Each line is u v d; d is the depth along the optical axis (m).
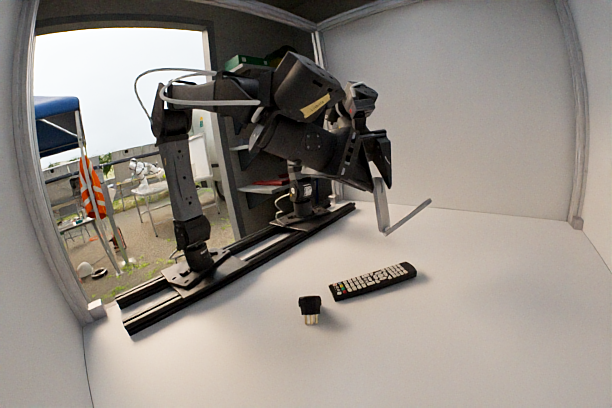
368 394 0.242
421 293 0.423
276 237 0.817
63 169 4.516
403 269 0.480
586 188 0.413
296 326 0.396
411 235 0.681
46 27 0.563
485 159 0.688
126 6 0.886
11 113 0.223
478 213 0.742
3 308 0.110
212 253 0.626
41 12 0.490
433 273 0.477
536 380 0.161
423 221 0.766
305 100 0.246
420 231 0.696
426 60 0.709
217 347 0.355
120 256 2.647
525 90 0.510
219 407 0.238
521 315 0.280
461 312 0.343
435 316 0.353
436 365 0.258
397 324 0.359
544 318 0.249
